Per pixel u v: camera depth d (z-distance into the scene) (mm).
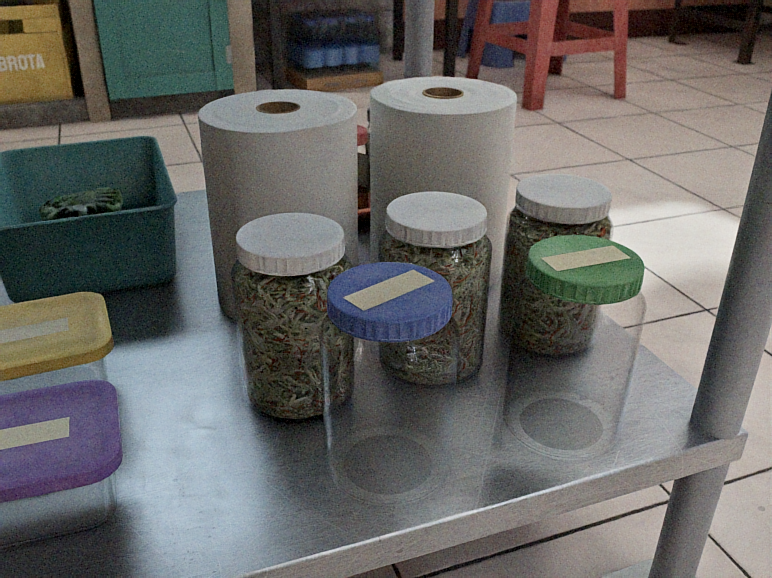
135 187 993
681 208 1592
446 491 551
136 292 807
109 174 975
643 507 837
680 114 2224
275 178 670
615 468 573
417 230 594
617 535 801
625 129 2084
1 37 1979
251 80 2211
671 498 662
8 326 626
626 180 1735
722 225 1516
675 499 654
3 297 796
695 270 1342
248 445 594
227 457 581
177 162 1821
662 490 860
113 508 533
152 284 816
